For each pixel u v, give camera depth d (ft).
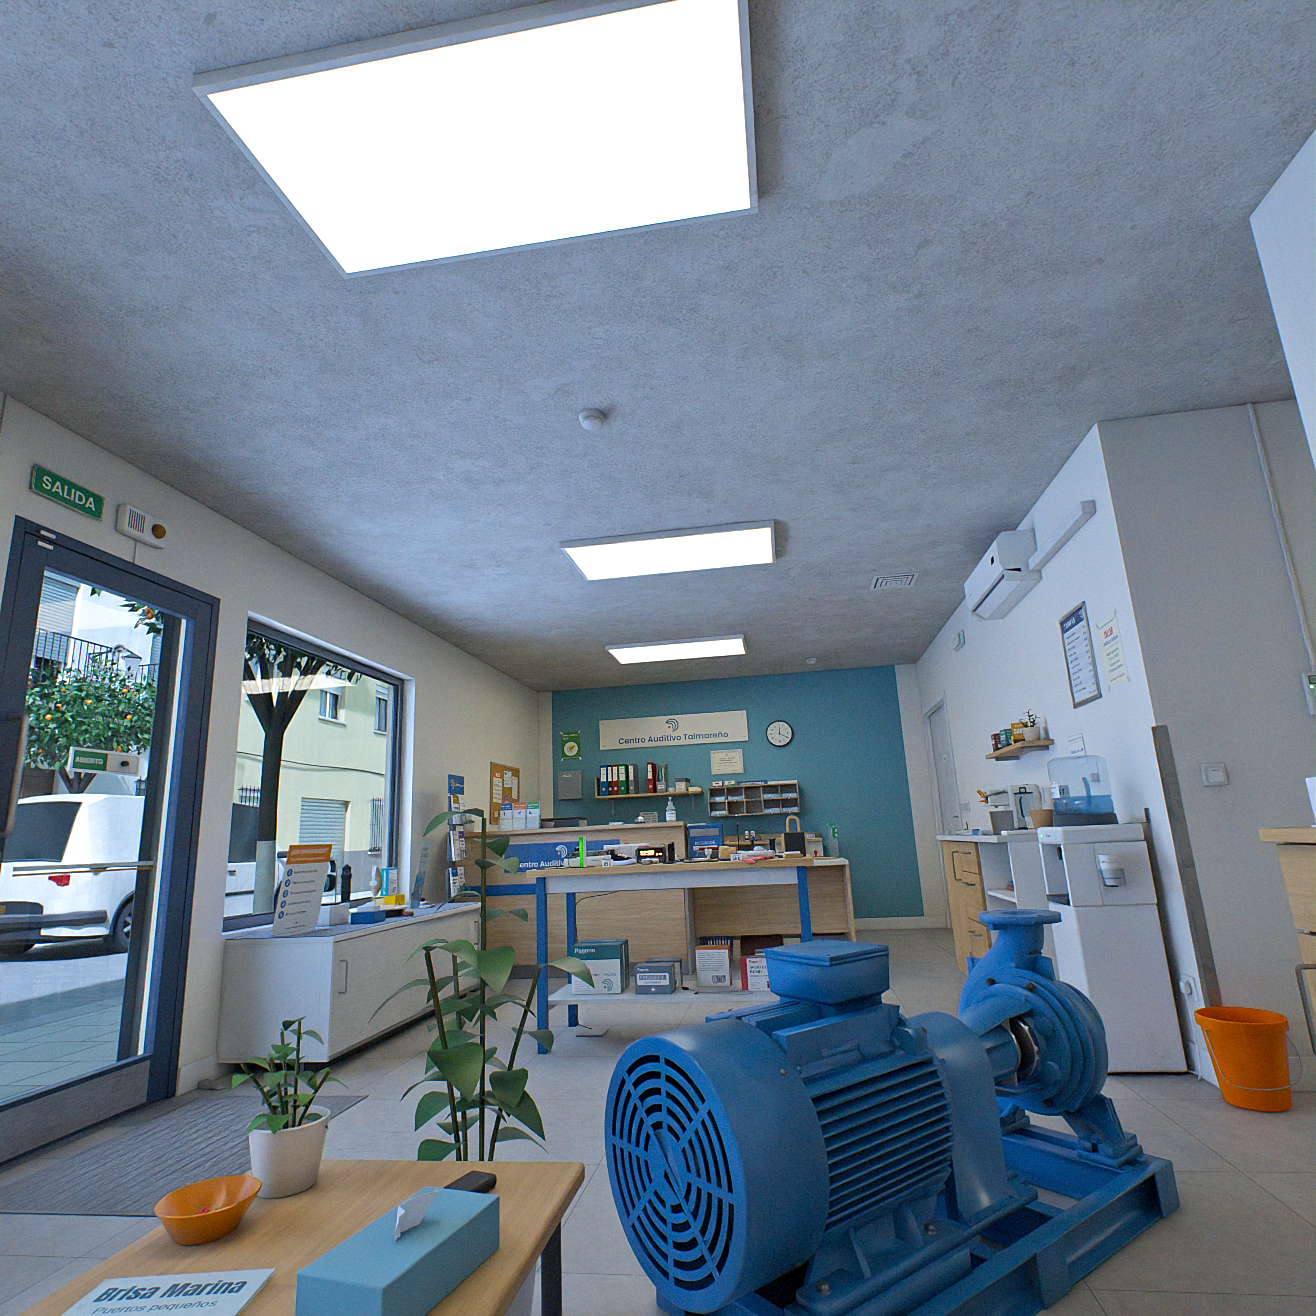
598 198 6.594
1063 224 7.289
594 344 8.713
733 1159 4.231
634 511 13.183
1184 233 7.476
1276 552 10.193
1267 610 10.052
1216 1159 7.202
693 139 6.080
